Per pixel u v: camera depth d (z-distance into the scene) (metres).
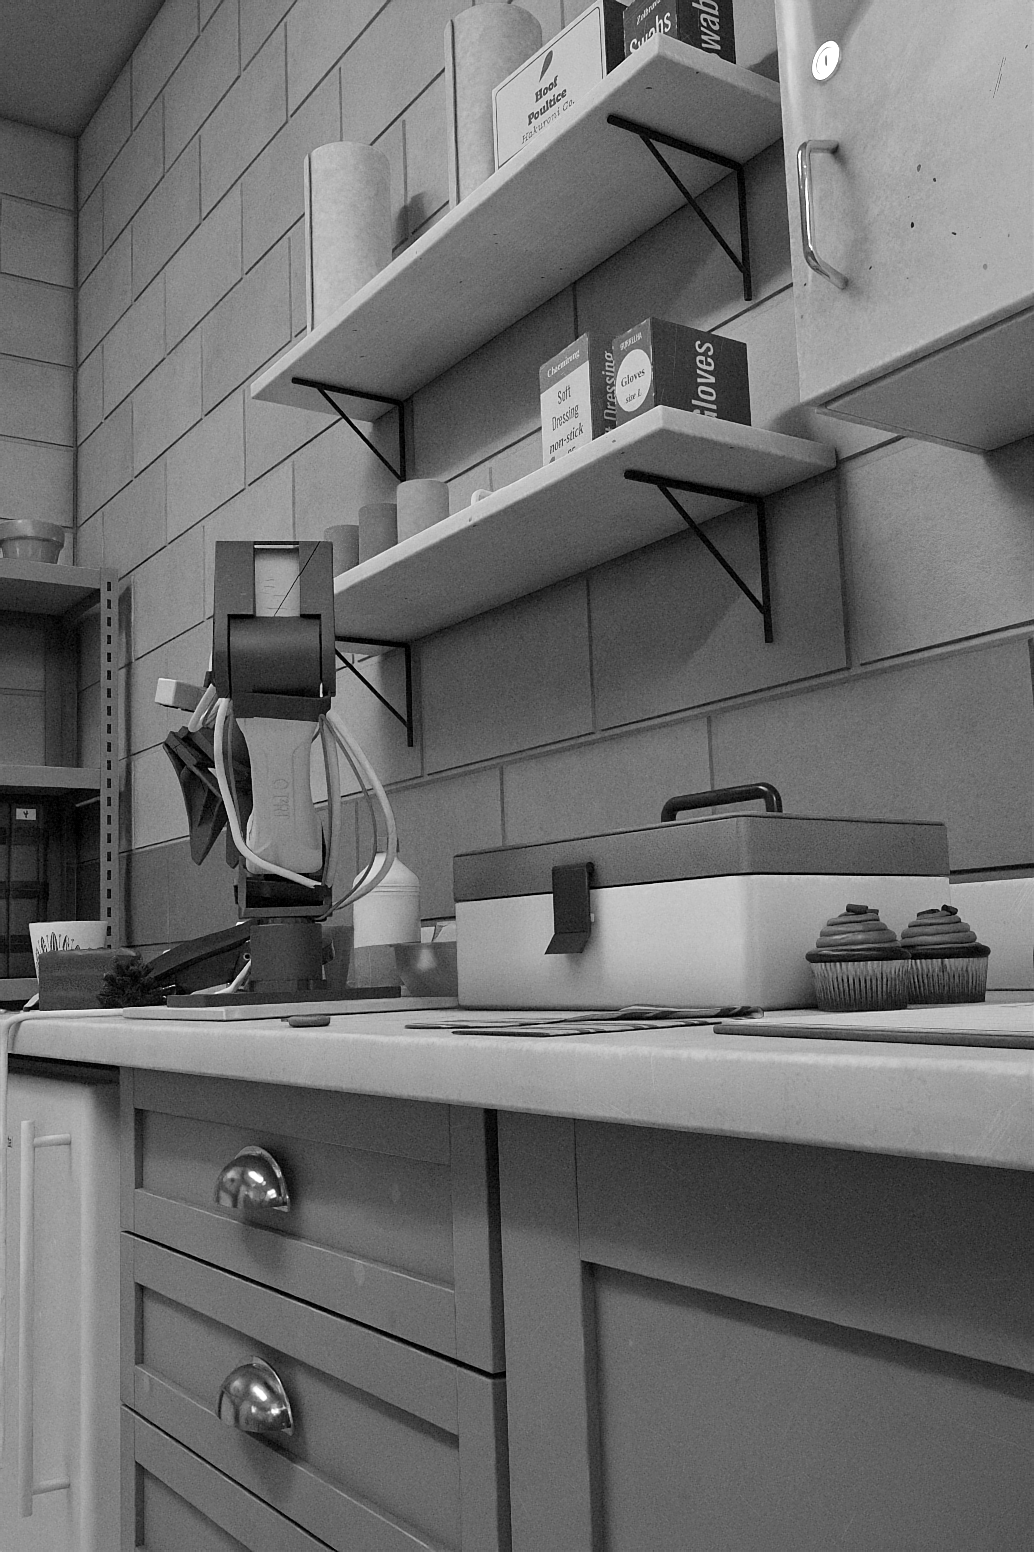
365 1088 0.803
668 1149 0.649
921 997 0.950
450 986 1.390
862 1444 0.558
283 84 2.513
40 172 3.484
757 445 1.316
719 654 1.506
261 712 1.101
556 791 1.740
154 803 2.902
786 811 1.415
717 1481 0.625
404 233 2.119
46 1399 1.352
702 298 1.552
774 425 1.451
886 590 1.319
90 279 3.412
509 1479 0.758
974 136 0.985
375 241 1.993
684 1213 0.638
